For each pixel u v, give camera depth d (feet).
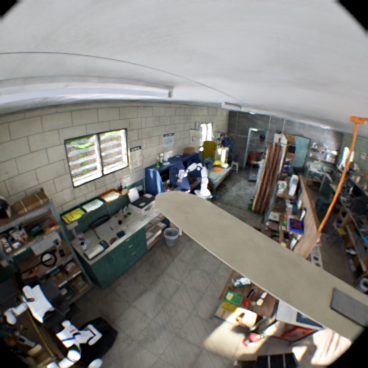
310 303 0.397
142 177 10.546
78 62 1.145
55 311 2.281
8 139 3.670
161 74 2.062
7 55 0.532
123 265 7.702
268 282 0.530
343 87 1.019
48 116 4.772
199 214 1.024
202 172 11.056
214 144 16.012
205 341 4.749
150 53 1.179
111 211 8.892
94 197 7.577
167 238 9.936
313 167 18.631
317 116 5.221
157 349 4.396
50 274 4.986
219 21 0.605
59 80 1.433
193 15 0.570
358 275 5.792
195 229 0.861
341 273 6.474
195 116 14.572
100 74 1.766
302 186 6.610
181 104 12.022
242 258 0.671
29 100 2.510
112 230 7.598
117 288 7.109
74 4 0.358
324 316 0.324
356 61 0.485
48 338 2.989
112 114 7.349
